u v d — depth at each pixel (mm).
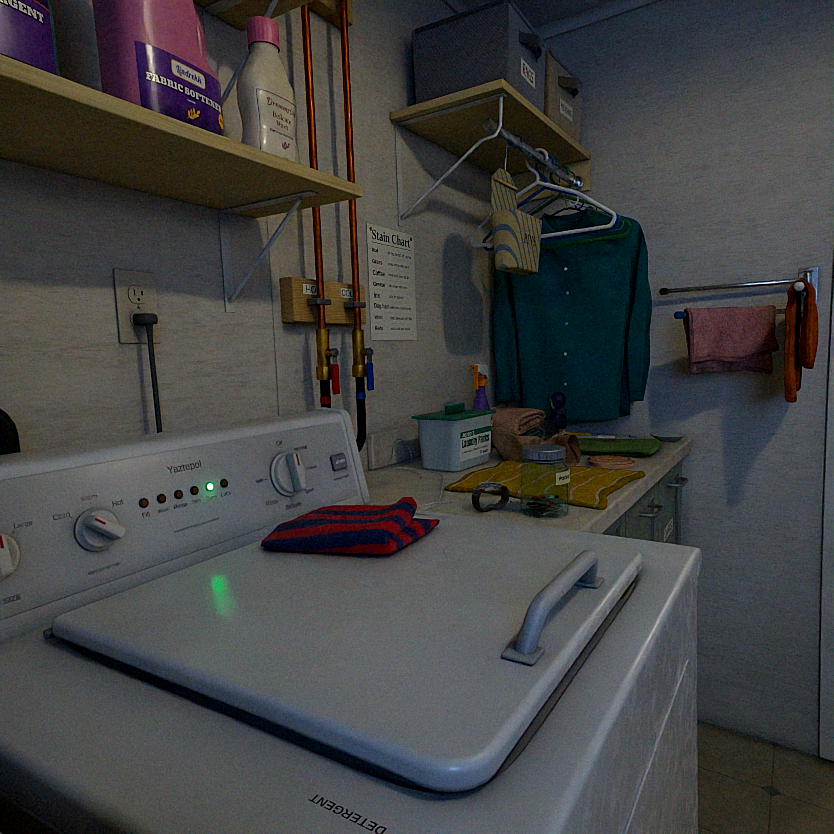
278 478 931
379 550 738
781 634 1799
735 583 1848
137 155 808
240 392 1163
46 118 685
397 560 732
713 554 1871
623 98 1871
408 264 1634
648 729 573
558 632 536
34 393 858
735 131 1727
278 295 1235
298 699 446
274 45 985
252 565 733
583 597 609
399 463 1582
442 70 1523
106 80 773
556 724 444
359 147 1447
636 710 530
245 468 898
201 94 833
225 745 434
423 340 1714
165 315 1025
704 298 1808
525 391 1995
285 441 975
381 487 1305
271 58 976
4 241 824
